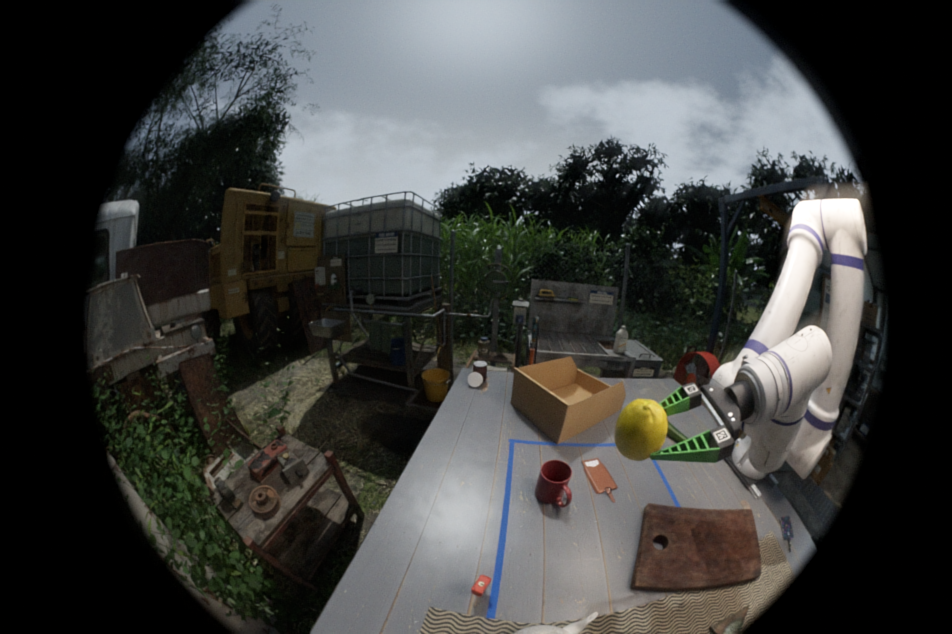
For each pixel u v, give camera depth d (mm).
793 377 105
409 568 277
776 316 220
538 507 462
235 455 827
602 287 2186
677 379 2183
